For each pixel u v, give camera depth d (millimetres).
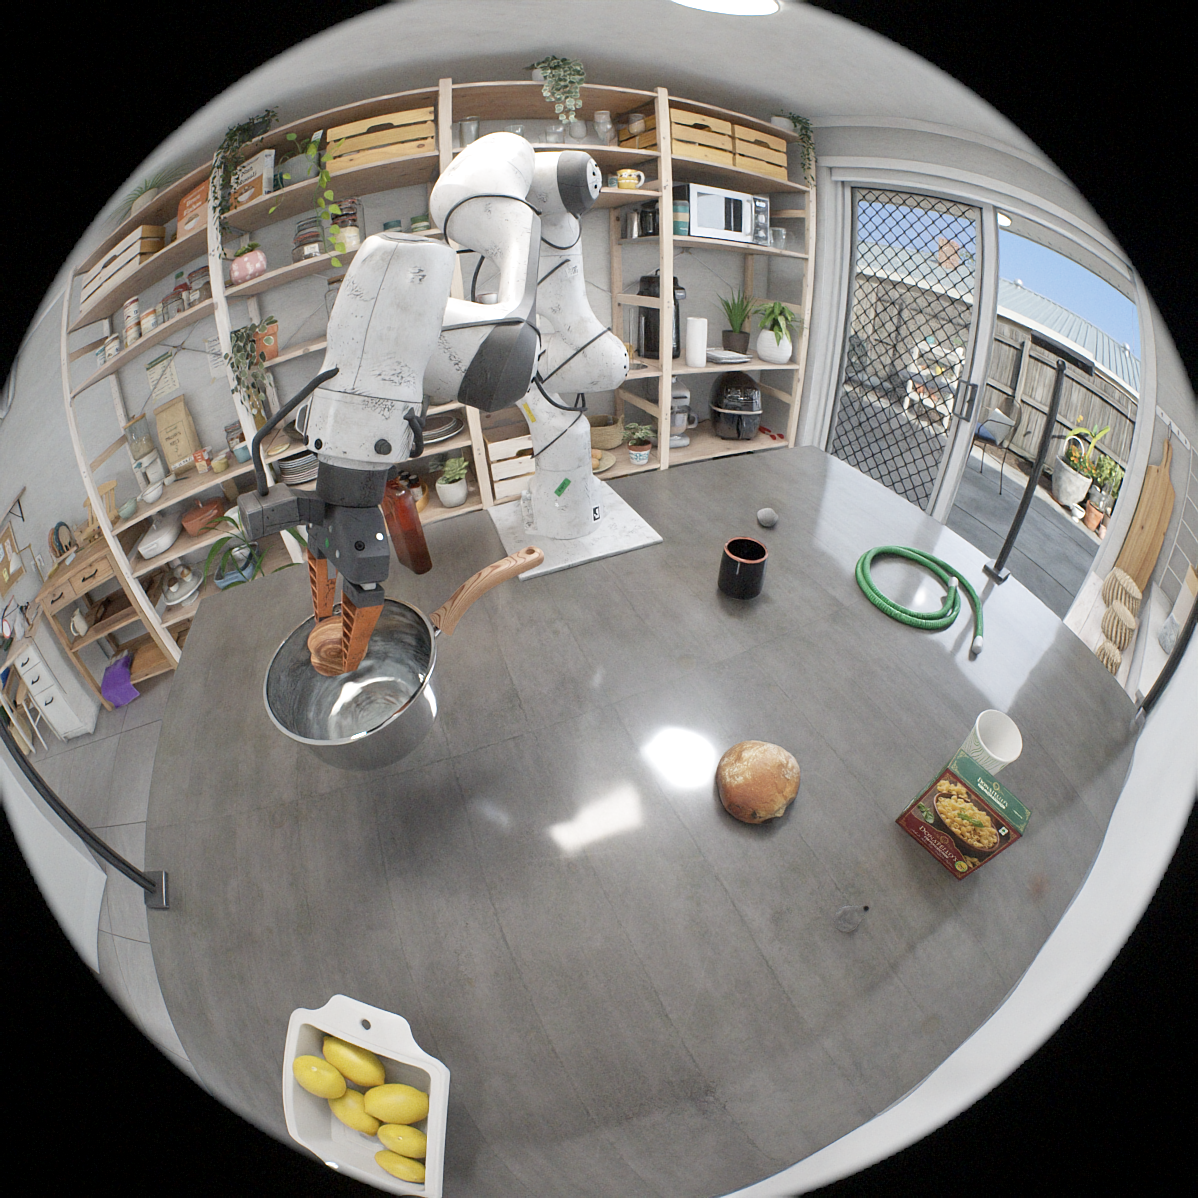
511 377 367
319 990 306
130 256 576
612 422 2248
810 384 2283
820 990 313
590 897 422
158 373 1239
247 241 1106
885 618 724
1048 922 258
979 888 348
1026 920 282
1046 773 437
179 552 1366
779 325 2031
